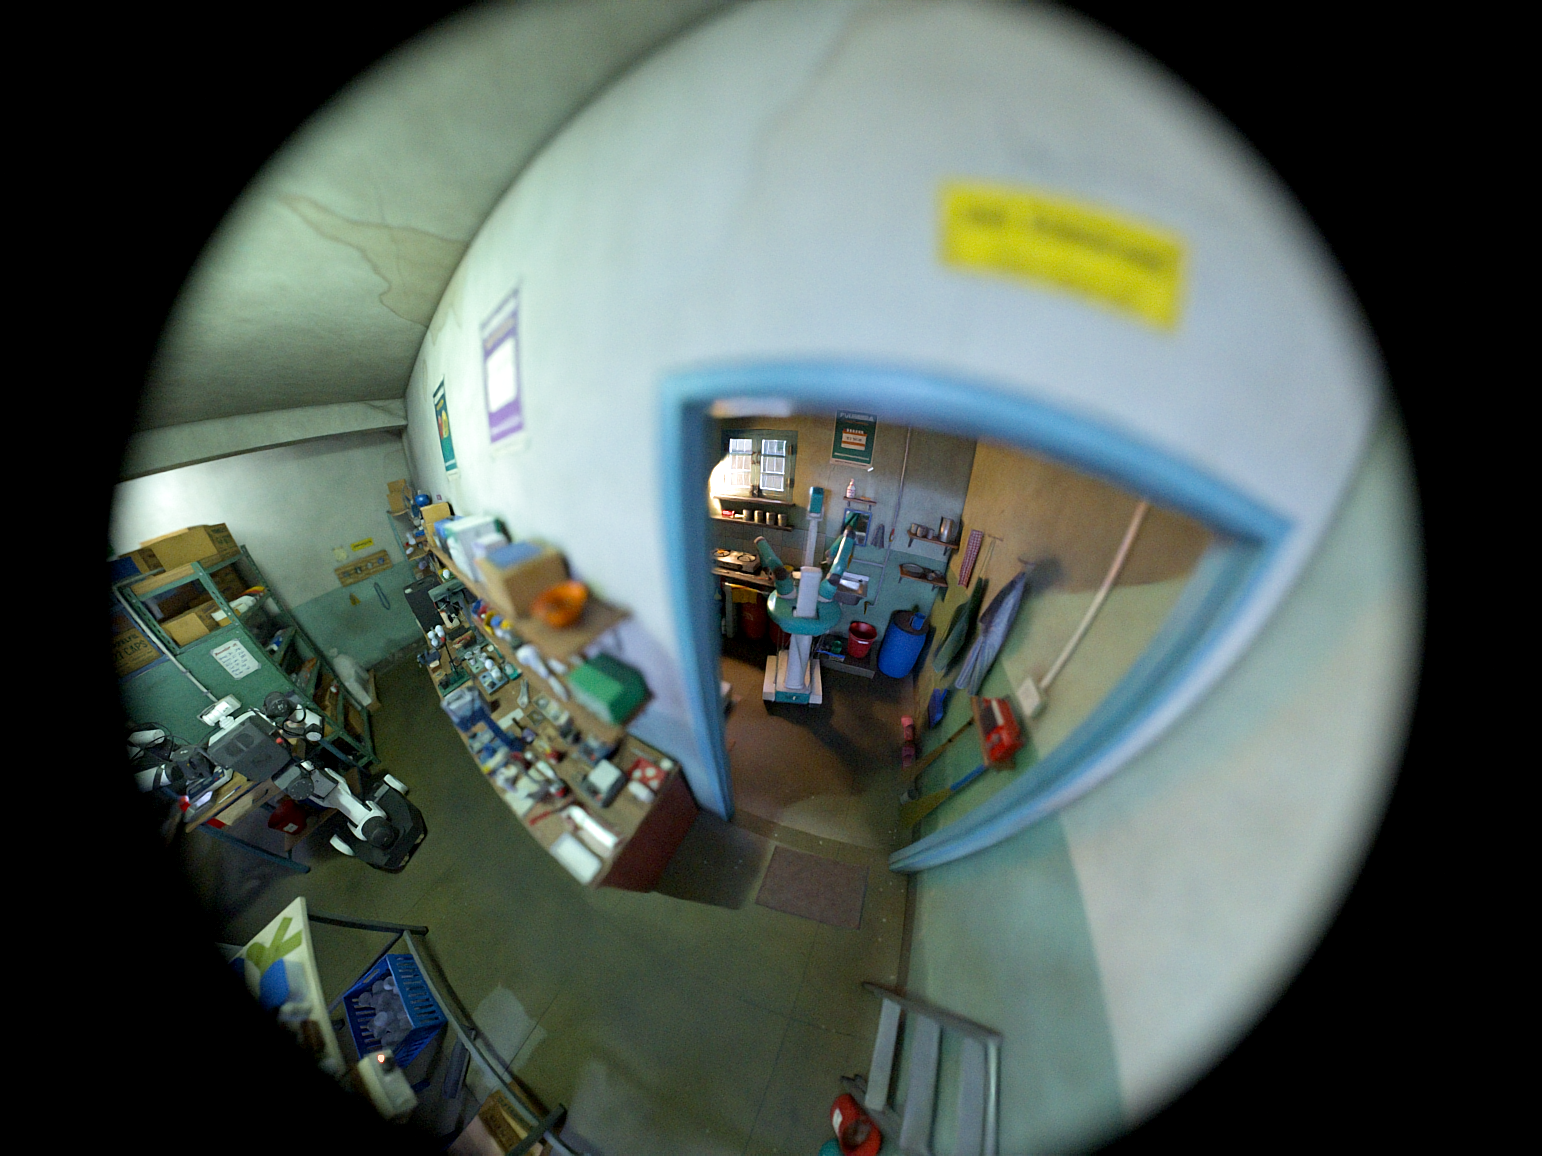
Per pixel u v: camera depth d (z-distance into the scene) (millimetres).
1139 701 270
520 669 756
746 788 1576
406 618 1842
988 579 1412
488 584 557
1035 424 211
